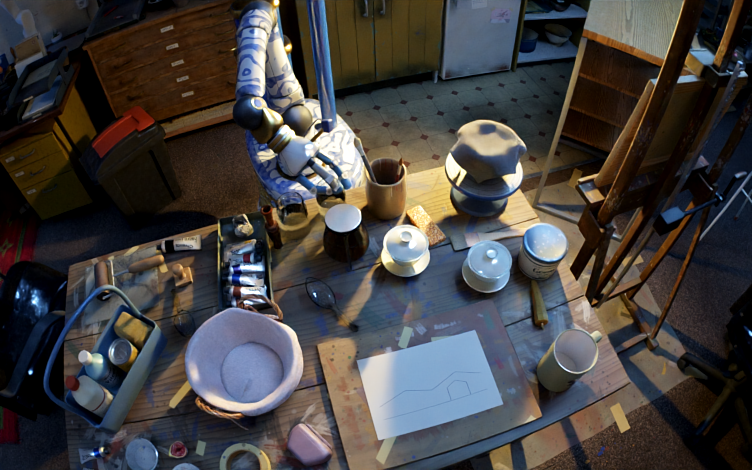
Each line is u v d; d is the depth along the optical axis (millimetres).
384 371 908
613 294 1609
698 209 1156
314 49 1266
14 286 1275
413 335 958
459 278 1053
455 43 2552
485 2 2370
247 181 2290
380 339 954
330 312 1006
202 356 850
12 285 1272
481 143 1048
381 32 2365
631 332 1705
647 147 864
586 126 2424
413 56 2554
